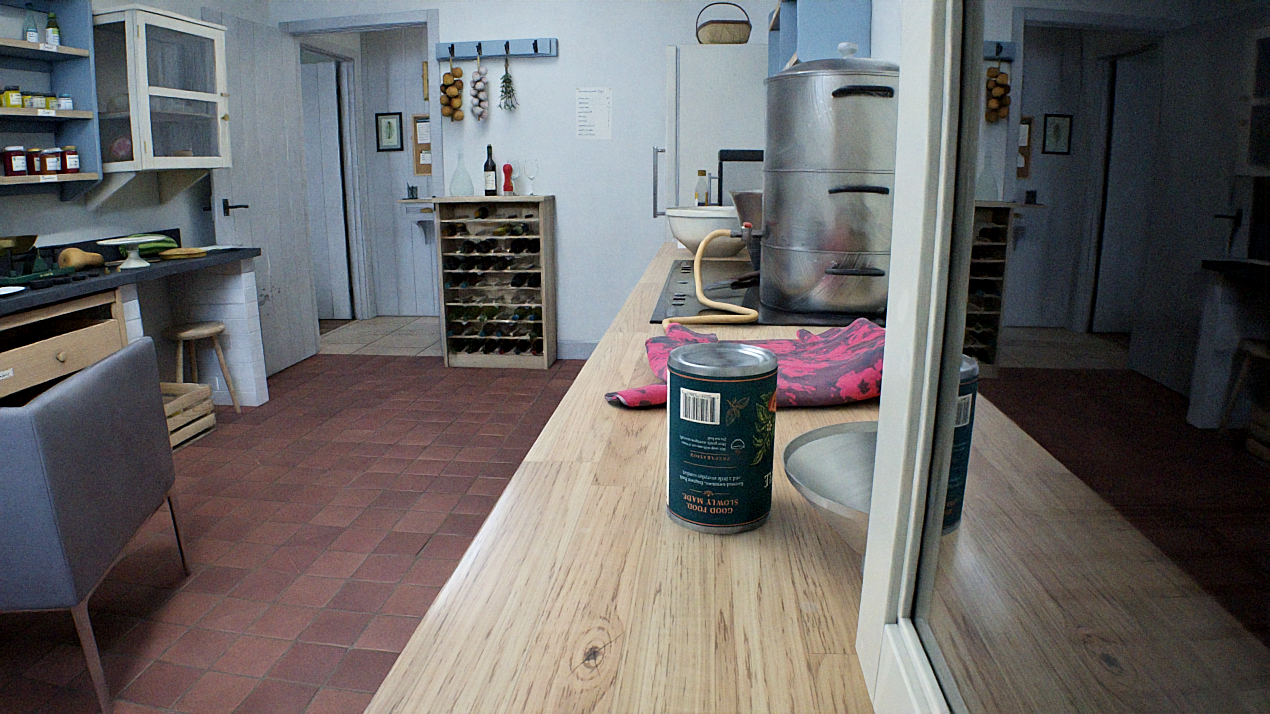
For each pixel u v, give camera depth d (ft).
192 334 10.663
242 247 12.648
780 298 3.703
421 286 19.420
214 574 6.699
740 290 4.305
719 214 5.852
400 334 17.411
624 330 3.296
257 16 13.547
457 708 0.939
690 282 4.620
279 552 7.181
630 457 1.823
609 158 14.050
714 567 1.305
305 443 10.243
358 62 17.908
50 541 4.238
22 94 8.099
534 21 13.563
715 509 1.418
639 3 13.322
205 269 11.404
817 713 0.928
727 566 1.308
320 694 5.128
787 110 3.481
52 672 5.050
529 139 14.098
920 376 0.722
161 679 5.134
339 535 7.592
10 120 8.096
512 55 13.577
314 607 6.255
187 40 10.692
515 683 0.993
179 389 10.636
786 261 3.633
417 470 9.348
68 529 4.359
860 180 3.374
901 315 0.760
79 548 4.478
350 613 6.185
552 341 14.609
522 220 13.681
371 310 19.323
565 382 13.359
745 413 1.377
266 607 6.208
